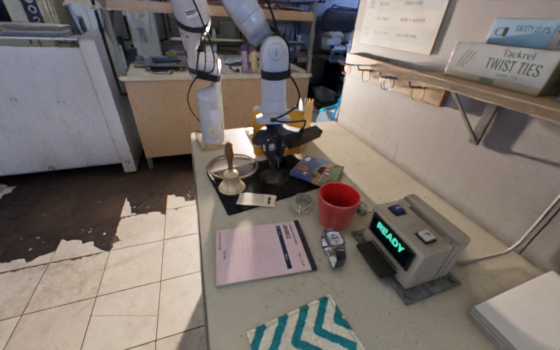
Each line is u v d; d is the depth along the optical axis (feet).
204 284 1.615
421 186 2.711
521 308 1.477
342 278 1.694
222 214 2.171
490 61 1.562
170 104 7.071
